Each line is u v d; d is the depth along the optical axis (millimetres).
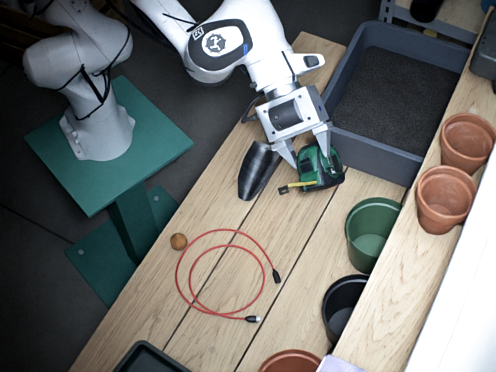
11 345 2122
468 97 1170
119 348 1201
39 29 2500
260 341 1206
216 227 1346
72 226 2385
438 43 1434
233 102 2704
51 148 1690
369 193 1386
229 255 1310
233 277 1282
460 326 749
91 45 1369
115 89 1801
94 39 1360
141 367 1177
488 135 1034
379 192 1387
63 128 1716
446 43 1430
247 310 1242
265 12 1103
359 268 1265
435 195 1022
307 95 1100
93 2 2509
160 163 1655
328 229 1339
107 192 1609
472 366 720
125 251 2309
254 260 1302
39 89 2774
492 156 888
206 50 1077
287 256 1306
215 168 1429
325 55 1616
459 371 718
